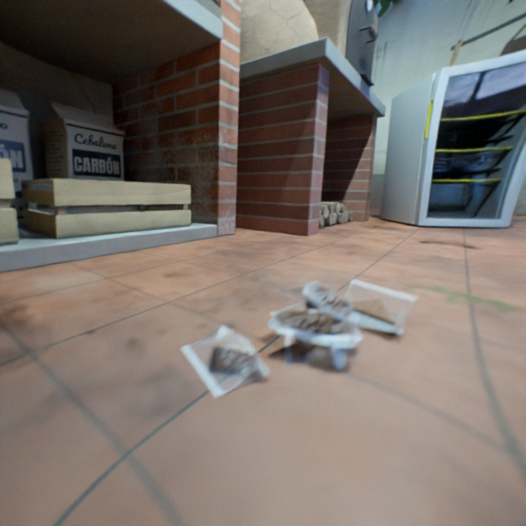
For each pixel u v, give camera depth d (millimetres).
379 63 3574
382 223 1892
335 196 2064
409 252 955
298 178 1249
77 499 187
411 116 1774
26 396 265
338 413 248
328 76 1229
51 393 266
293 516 176
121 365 310
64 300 484
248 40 1372
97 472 197
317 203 1292
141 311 447
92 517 179
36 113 1312
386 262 807
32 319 412
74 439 220
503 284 638
